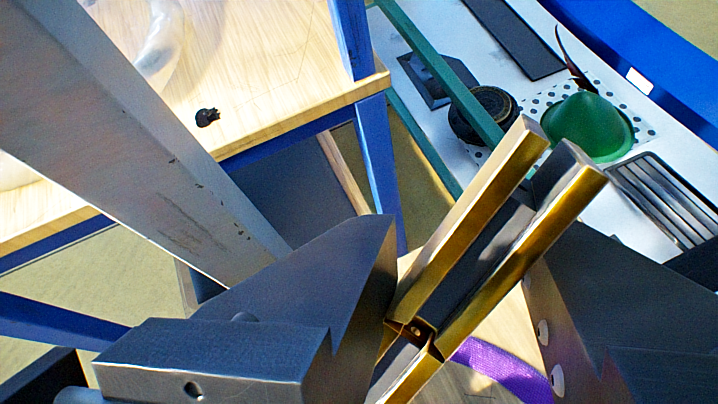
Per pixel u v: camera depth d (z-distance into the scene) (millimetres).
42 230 425
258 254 371
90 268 1384
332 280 93
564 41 1315
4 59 160
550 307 89
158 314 1268
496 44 1350
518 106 1123
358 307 84
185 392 58
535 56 1294
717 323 69
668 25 1546
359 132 536
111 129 204
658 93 664
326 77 461
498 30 1373
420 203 1328
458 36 1393
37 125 187
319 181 1125
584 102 1028
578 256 96
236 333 65
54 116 187
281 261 105
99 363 60
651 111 1143
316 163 1156
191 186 262
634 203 1005
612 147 1075
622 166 1074
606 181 82
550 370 89
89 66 181
